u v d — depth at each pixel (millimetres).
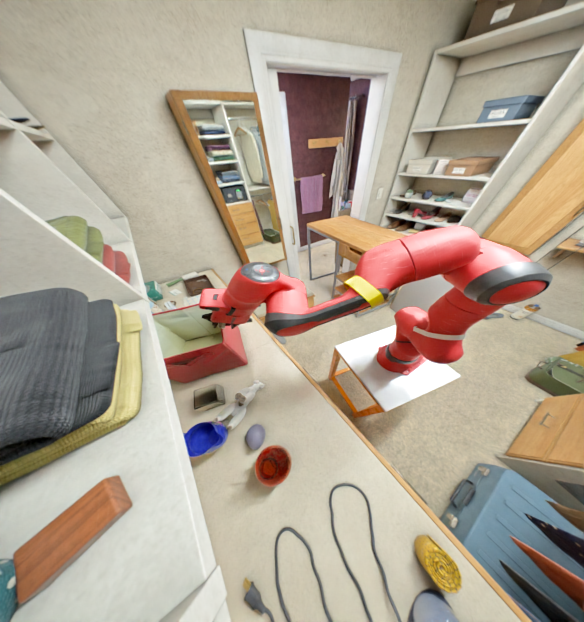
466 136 1508
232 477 531
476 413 1297
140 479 180
